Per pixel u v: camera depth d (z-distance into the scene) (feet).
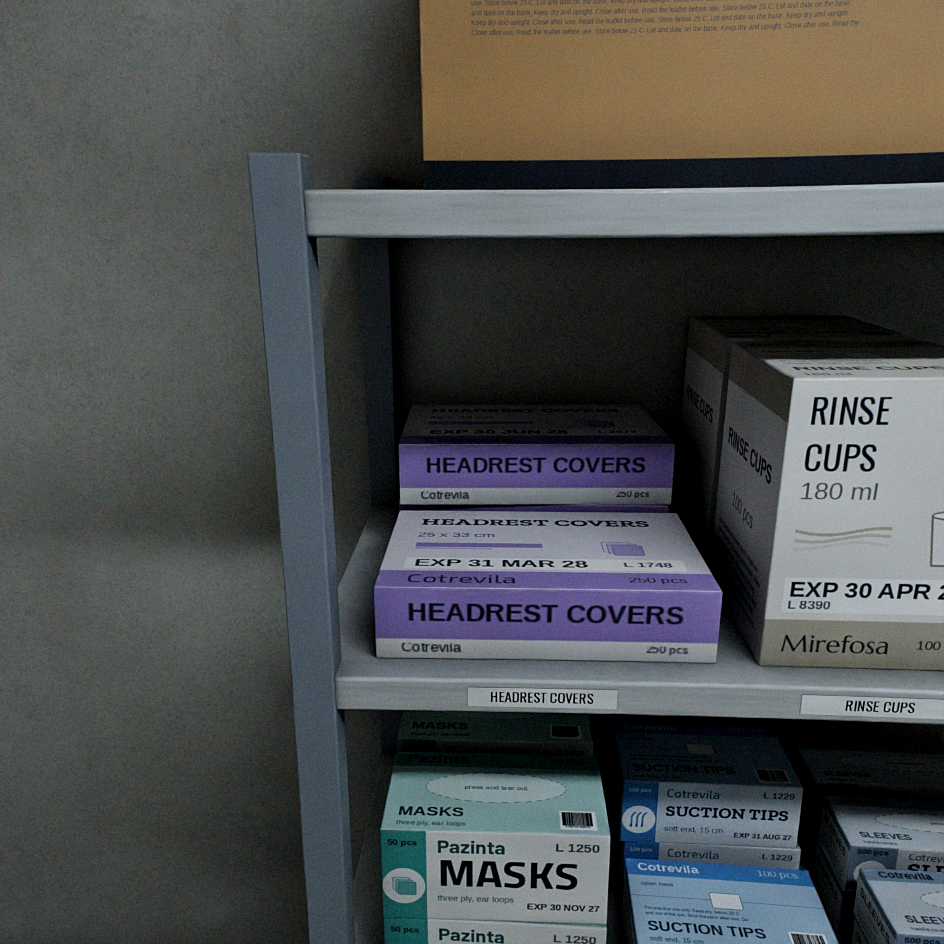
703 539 2.678
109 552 3.454
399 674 2.059
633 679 2.036
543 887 2.342
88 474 3.350
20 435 3.309
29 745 3.760
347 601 2.441
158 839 3.901
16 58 2.891
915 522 1.964
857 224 1.677
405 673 2.063
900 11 1.697
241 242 3.047
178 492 3.361
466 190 1.685
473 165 1.805
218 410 3.248
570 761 2.577
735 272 3.020
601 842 2.287
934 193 1.656
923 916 2.383
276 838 3.881
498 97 1.763
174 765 3.773
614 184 1.808
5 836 3.916
